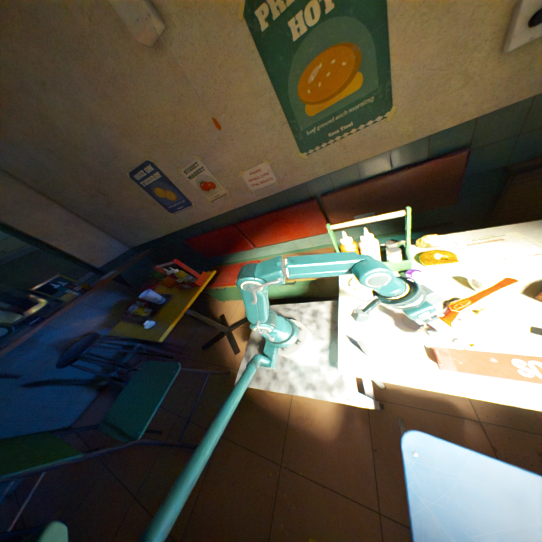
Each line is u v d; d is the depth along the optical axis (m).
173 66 0.749
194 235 1.700
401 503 0.610
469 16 0.533
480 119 0.705
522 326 0.357
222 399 1.151
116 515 0.898
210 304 2.130
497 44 0.563
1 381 1.276
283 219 1.265
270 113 0.817
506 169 0.801
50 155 1.251
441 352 0.374
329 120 0.796
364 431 0.781
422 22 0.556
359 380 0.935
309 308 0.682
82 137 1.093
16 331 1.406
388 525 0.588
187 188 1.259
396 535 0.569
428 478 0.407
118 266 1.969
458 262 0.508
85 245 1.803
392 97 0.702
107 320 1.834
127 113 0.933
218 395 1.183
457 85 0.646
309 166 0.977
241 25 0.628
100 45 0.739
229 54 0.691
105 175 1.304
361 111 0.751
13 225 1.453
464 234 0.601
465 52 0.586
